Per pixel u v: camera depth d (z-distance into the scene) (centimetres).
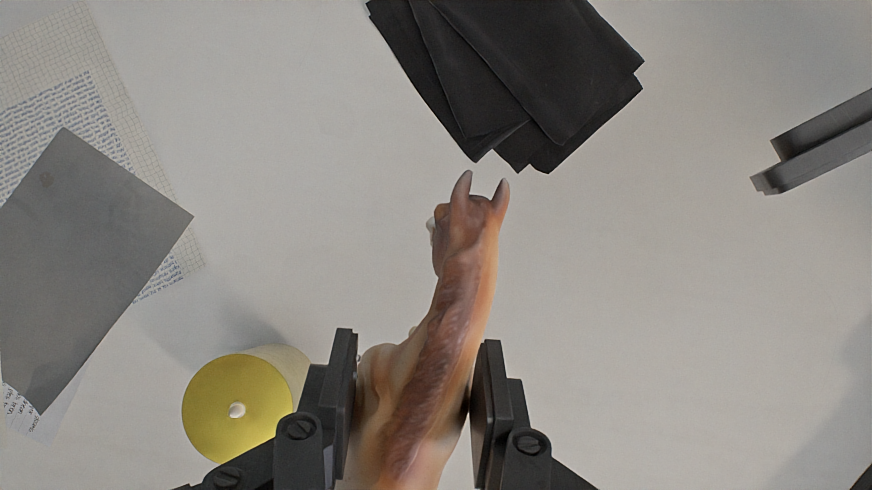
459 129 57.2
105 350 53.7
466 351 18.4
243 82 56.8
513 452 16.3
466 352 18.4
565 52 56.2
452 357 17.9
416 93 57.6
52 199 54.7
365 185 56.5
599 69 56.5
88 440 52.9
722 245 57.7
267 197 55.9
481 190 57.0
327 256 55.6
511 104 56.5
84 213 54.7
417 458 19.0
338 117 57.0
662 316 56.7
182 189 55.5
